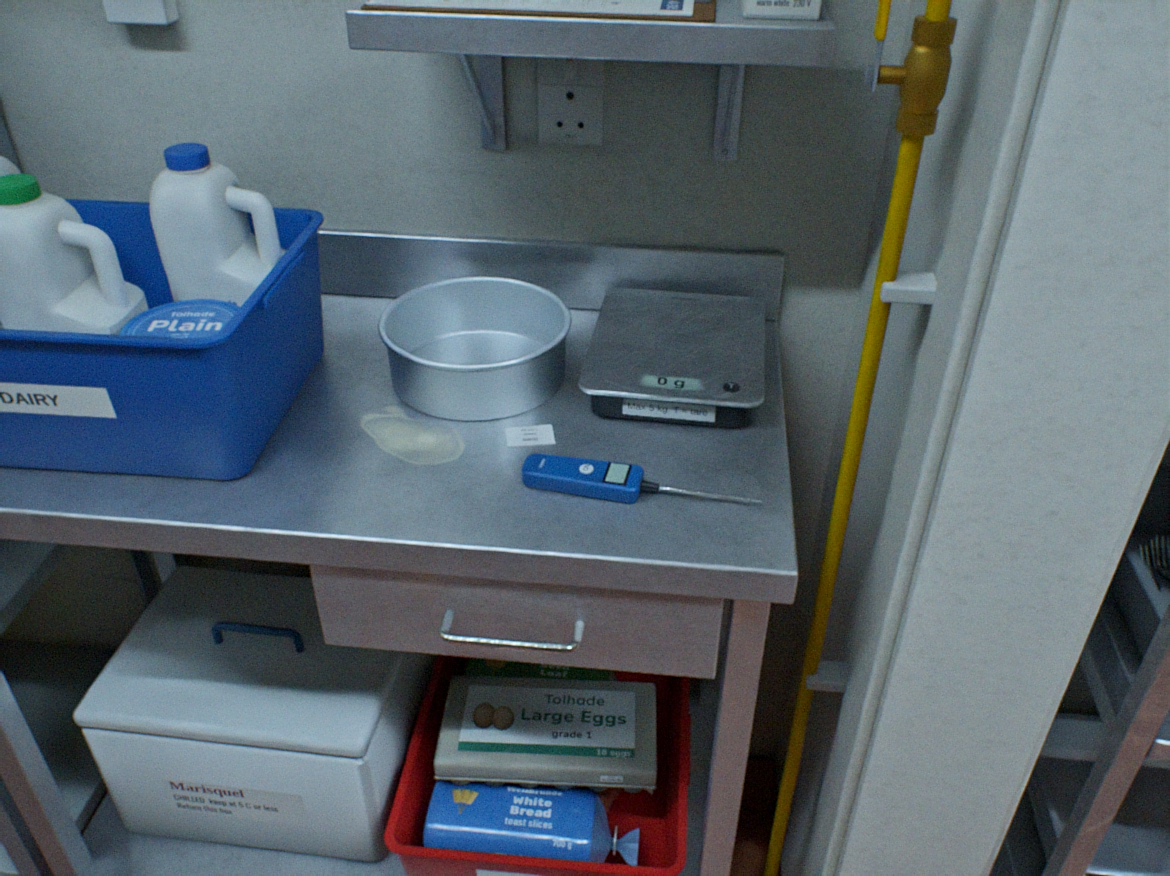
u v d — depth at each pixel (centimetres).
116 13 113.2
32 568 137.6
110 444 96.6
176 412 93.3
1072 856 115.4
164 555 158.1
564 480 96.7
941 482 80.4
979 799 101.9
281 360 105.0
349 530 92.8
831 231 122.3
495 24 88.7
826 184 119.0
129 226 114.7
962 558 84.3
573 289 128.6
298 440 104.8
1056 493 79.5
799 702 117.5
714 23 86.8
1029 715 94.2
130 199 130.1
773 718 173.8
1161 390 73.4
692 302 122.3
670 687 162.8
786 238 123.4
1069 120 63.3
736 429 107.4
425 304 119.4
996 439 77.3
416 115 119.6
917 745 98.3
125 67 120.1
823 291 126.9
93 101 123.0
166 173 100.6
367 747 127.3
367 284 131.4
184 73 119.8
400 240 127.3
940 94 76.3
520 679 143.9
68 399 93.4
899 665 92.3
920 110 77.0
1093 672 112.0
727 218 122.8
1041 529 81.7
